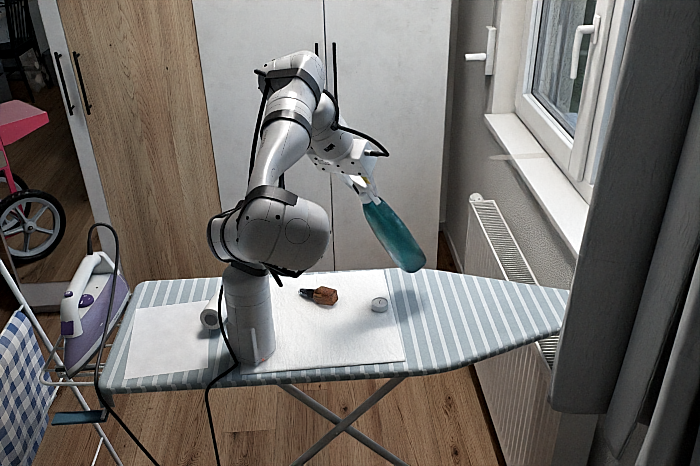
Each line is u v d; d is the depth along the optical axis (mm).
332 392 2473
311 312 1477
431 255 2856
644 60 917
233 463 2194
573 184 1909
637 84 937
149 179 2581
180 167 2563
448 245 3359
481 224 2184
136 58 2334
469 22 2723
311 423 2341
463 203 3012
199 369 1324
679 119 936
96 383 1312
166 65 2354
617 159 1002
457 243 3195
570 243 1639
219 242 1108
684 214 927
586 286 1130
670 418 950
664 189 1000
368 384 2506
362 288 1553
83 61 2327
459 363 1332
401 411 2383
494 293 1529
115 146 2501
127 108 2427
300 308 1491
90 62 2331
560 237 1788
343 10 2294
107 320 1416
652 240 1054
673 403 936
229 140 2518
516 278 1919
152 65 2350
